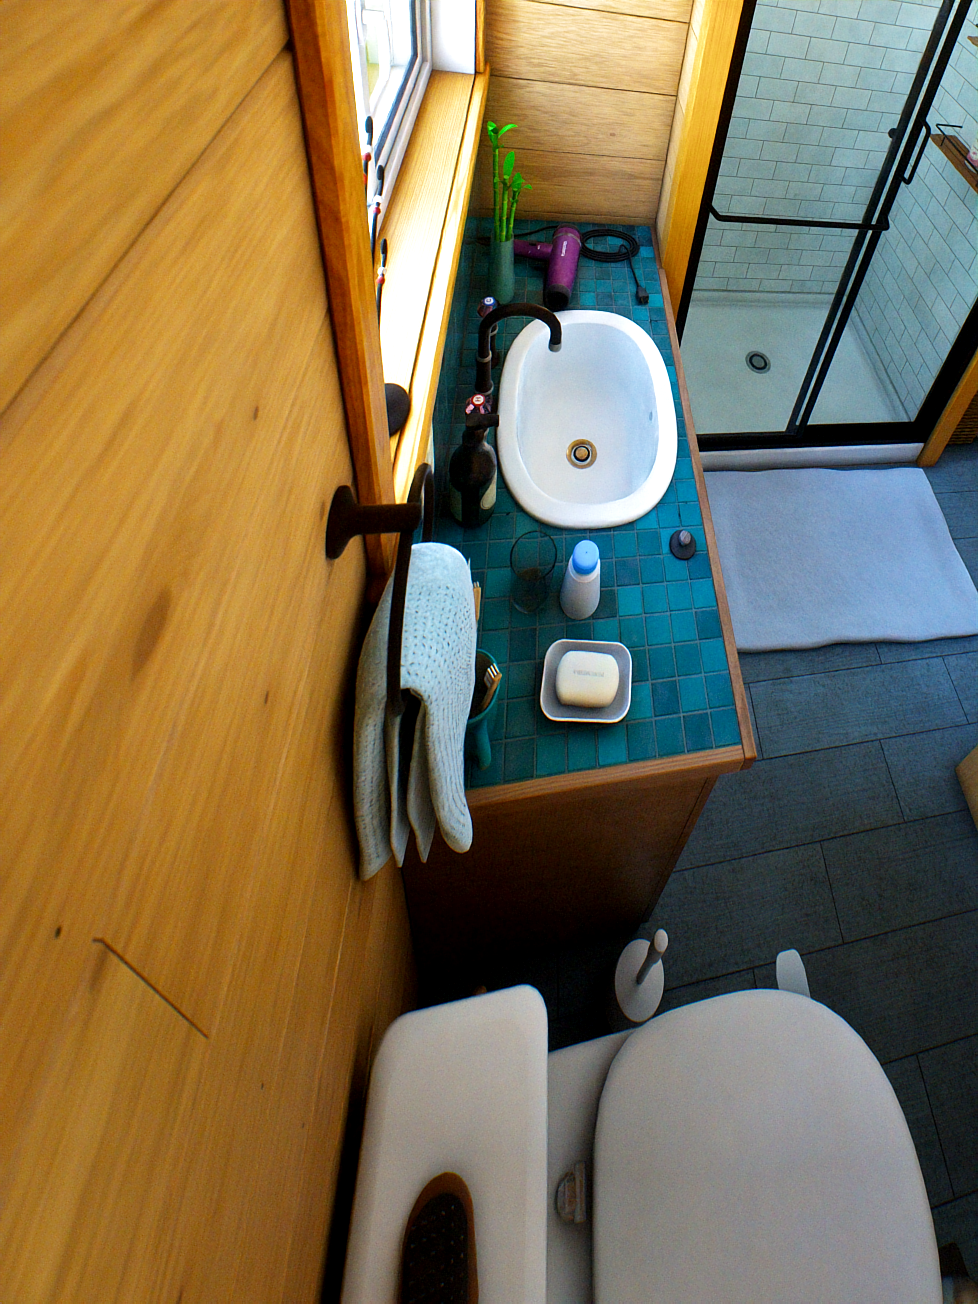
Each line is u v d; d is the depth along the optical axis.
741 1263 0.785
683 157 1.450
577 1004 1.222
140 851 0.231
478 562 0.987
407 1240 0.550
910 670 1.805
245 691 0.318
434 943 1.089
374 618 0.529
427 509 0.584
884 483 2.242
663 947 1.027
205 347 0.259
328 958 0.509
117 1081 0.224
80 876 0.198
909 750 1.655
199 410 0.257
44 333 0.172
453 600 0.561
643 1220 0.794
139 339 0.214
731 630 0.986
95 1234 0.216
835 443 2.216
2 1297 0.175
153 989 0.245
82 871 0.199
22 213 0.162
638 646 0.944
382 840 0.586
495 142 1.248
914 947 1.375
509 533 1.031
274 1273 0.413
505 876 0.973
